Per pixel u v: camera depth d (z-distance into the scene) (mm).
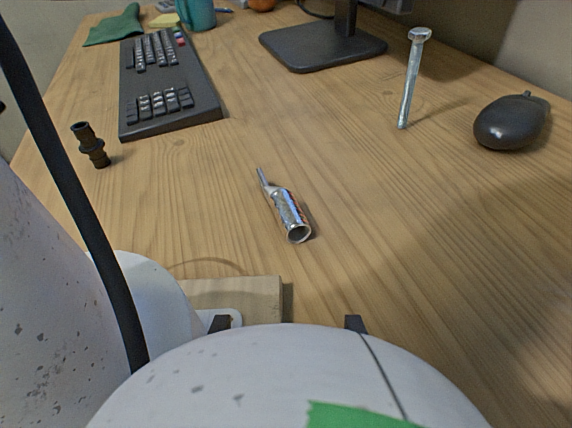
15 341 77
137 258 164
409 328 219
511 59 475
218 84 528
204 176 357
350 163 352
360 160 354
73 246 105
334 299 239
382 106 433
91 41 749
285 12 799
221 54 626
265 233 290
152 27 797
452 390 52
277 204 285
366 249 269
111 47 715
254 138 403
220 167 366
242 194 330
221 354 50
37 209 90
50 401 90
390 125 399
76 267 100
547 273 240
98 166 380
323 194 320
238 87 513
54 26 989
